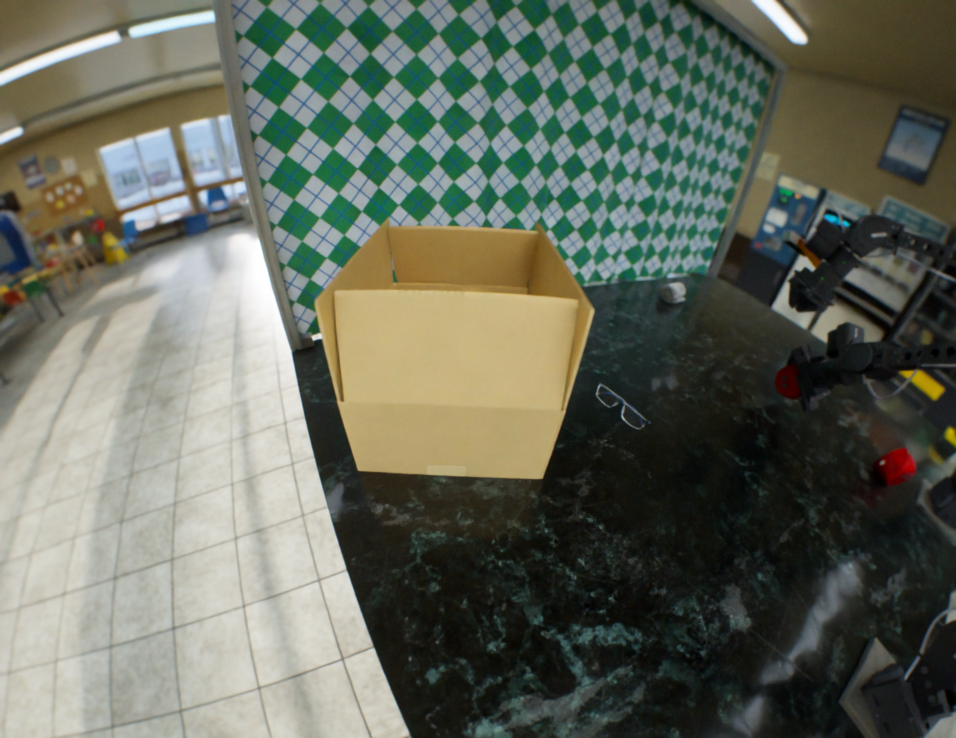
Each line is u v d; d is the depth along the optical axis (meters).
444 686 0.343
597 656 0.364
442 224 0.794
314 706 0.931
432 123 0.606
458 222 0.808
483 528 0.489
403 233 0.601
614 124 0.745
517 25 0.505
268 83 0.433
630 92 0.693
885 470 0.516
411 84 0.536
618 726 0.306
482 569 0.446
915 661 0.216
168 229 5.257
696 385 0.750
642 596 0.415
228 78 0.371
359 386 0.432
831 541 0.451
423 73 0.524
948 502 0.419
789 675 0.316
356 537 0.472
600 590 0.424
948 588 0.343
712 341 0.915
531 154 0.739
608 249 1.072
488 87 0.586
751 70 0.716
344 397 0.440
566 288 0.424
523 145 0.717
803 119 1.965
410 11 0.427
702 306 1.101
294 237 0.662
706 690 0.322
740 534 0.474
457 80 0.561
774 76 1.955
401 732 0.898
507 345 0.402
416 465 0.537
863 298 2.116
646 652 0.363
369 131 0.575
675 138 0.843
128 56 1.786
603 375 0.756
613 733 0.301
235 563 1.262
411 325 0.392
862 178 1.773
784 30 1.243
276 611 1.146
